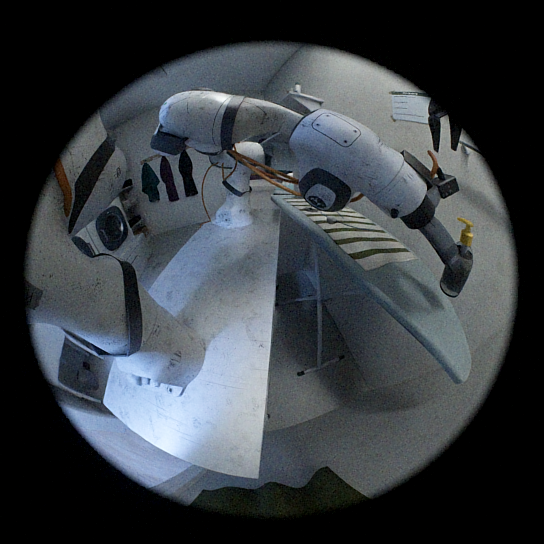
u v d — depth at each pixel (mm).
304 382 790
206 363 230
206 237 567
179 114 84
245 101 94
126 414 101
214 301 336
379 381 602
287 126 159
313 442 287
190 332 241
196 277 395
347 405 589
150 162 1368
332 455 163
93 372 479
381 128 255
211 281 384
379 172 98
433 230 100
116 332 82
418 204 94
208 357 239
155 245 2063
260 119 131
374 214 555
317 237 363
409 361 419
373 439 153
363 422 288
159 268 1600
